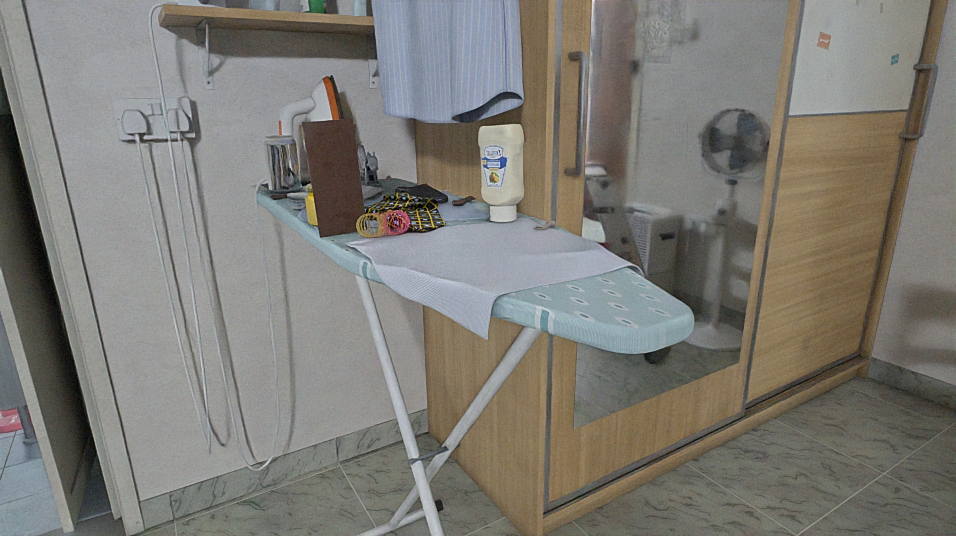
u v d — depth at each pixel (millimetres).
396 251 712
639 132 1204
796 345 1860
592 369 1314
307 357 1567
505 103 898
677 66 1215
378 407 1731
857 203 1840
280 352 1522
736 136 1382
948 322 1915
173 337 1370
